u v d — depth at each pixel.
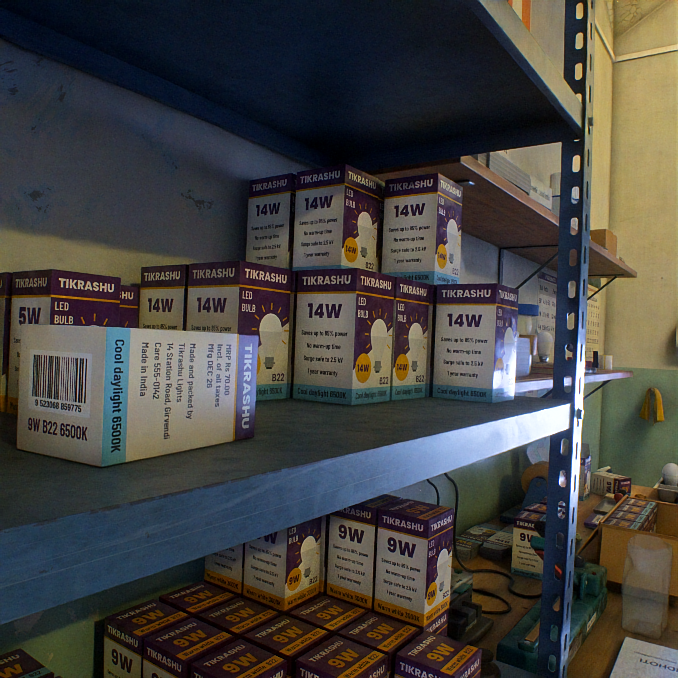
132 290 0.515
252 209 0.778
